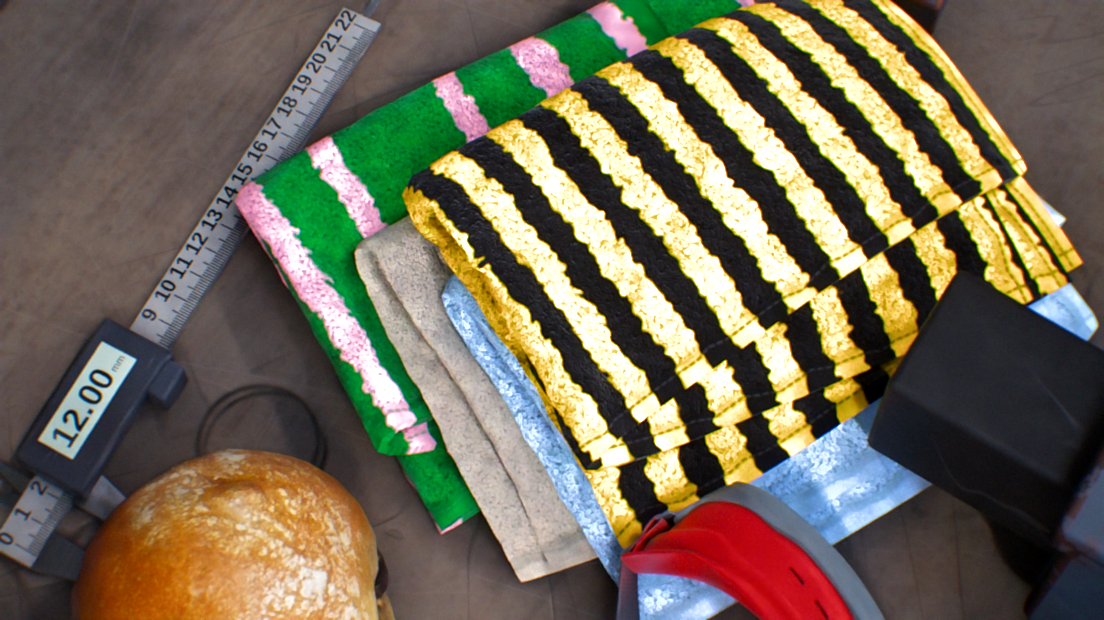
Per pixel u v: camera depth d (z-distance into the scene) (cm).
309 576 61.2
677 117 67.7
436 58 75.1
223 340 70.7
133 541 61.8
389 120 71.5
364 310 68.6
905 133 68.7
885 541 67.5
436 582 67.1
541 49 72.6
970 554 67.2
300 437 69.2
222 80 74.9
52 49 75.5
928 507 67.9
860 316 66.7
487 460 67.1
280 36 75.6
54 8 76.3
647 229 66.1
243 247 72.1
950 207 67.9
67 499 68.0
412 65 75.0
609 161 67.0
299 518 62.1
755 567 60.6
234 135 73.9
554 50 72.5
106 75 75.0
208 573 60.4
